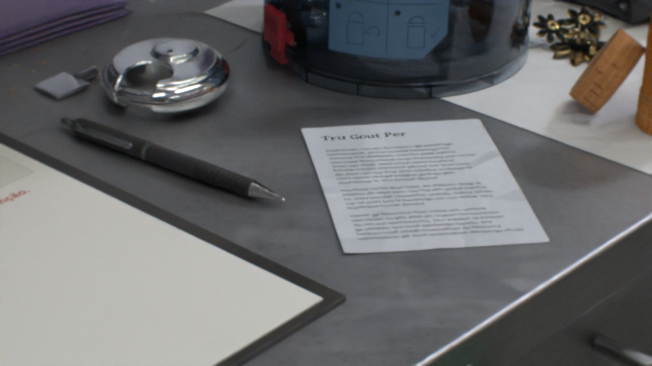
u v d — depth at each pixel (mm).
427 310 671
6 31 899
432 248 716
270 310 660
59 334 640
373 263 705
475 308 673
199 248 704
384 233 728
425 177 778
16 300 662
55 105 842
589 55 904
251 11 966
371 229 730
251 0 982
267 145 806
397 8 833
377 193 762
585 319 799
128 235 713
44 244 704
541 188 772
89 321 649
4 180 756
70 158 788
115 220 725
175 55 842
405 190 765
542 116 843
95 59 897
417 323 662
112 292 670
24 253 696
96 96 854
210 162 788
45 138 807
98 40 922
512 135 823
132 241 708
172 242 708
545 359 781
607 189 772
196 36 931
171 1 979
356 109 847
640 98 827
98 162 785
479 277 696
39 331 642
